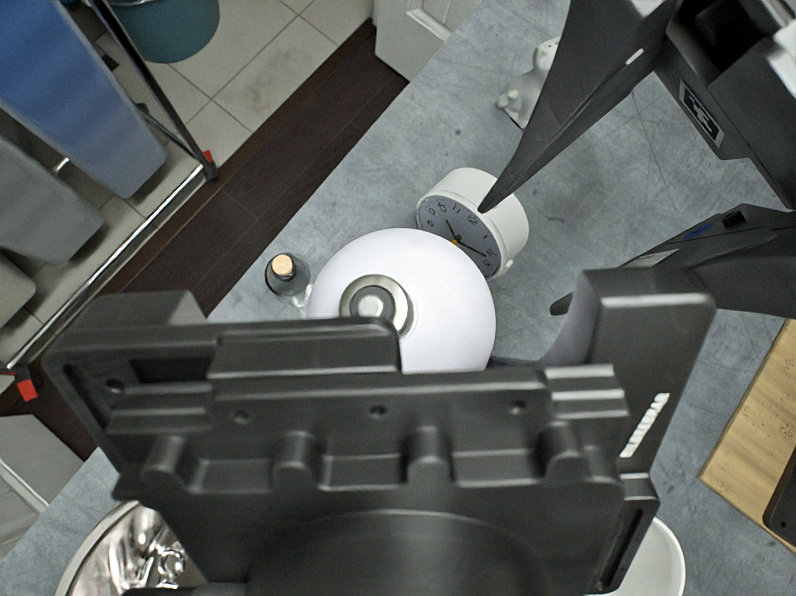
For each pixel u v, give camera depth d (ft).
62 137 2.572
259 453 0.259
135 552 1.357
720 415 1.672
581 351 0.309
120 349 0.266
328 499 0.253
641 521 0.372
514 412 0.237
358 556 0.242
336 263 0.537
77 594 1.169
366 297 0.409
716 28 0.401
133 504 1.190
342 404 0.235
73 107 2.503
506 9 1.863
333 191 1.683
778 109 0.324
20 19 1.985
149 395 0.271
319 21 4.345
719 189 1.816
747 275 0.398
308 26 4.327
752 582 1.587
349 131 4.195
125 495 0.253
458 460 0.254
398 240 0.528
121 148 3.003
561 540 0.277
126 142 3.005
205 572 0.306
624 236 1.750
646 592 1.254
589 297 0.289
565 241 1.727
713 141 0.544
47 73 2.252
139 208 3.930
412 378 0.234
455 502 0.253
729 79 0.372
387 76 4.312
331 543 0.252
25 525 2.586
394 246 0.519
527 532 0.272
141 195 3.949
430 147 1.741
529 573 0.263
